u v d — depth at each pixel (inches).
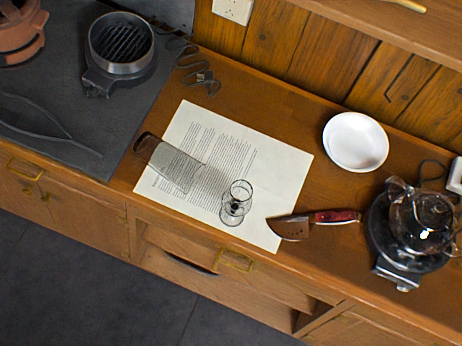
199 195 53.50
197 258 68.26
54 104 54.47
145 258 77.29
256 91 59.06
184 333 77.95
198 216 52.64
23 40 52.27
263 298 77.29
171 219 53.10
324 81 59.57
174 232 58.82
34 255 79.46
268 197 54.38
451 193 57.29
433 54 39.22
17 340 74.93
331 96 61.25
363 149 57.58
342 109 59.63
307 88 61.69
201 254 68.53
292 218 53.36
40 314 76.52
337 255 52.99
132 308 78.32
